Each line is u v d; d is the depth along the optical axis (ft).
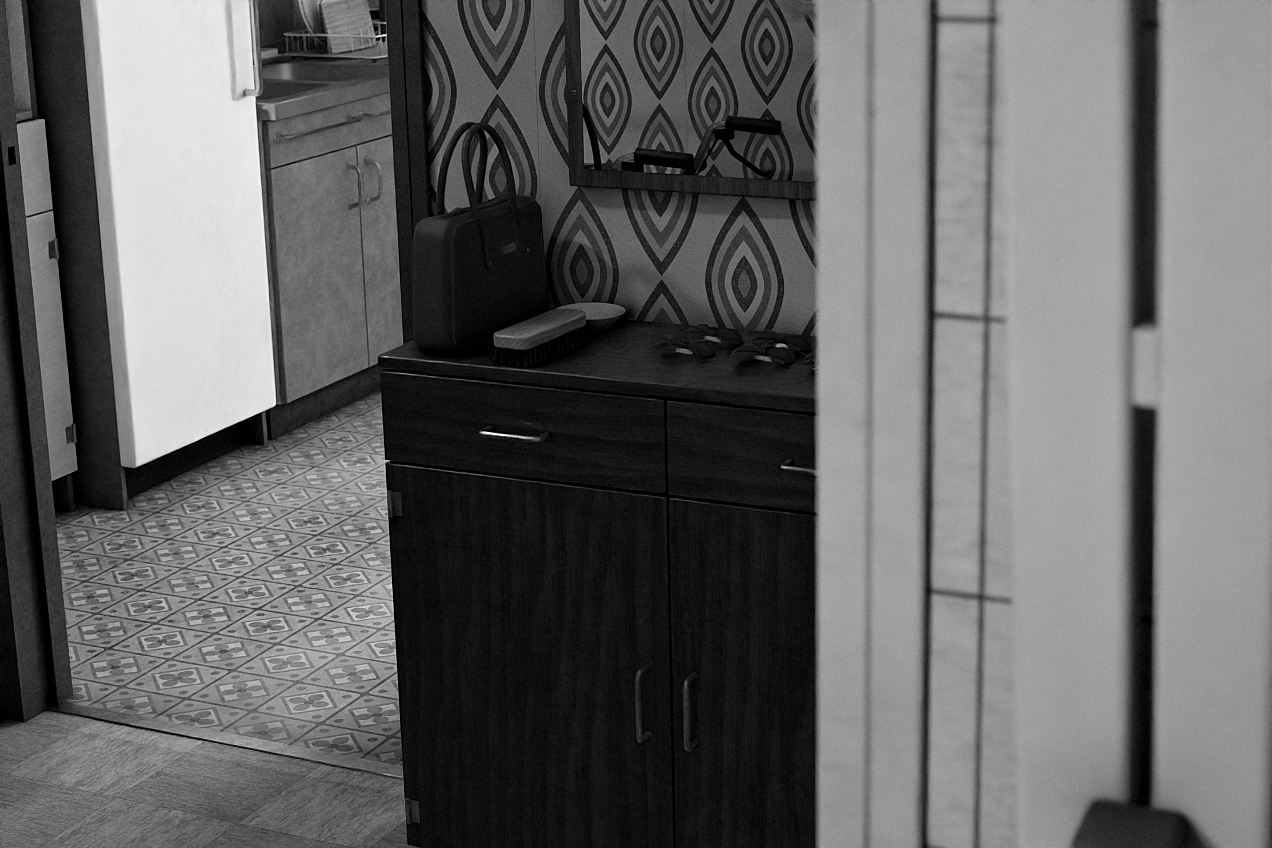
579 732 10.562
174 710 13.677
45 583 13.540
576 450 10.169
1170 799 3.711
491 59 11.032
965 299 3.795
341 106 19.434
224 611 15.307
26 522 13.386
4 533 13.217
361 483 18.041
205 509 17.484
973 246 3.765
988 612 3.925
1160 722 3.666
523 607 10.515
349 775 12.724
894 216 3.776
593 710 10.495
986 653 3.947
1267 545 3.463
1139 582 3.648
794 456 9.703
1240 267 3.310
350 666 14.300
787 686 10.012
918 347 3.818
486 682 10.719
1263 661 3.542
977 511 3.887
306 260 19.181
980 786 4.025
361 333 20.087
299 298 19.142
